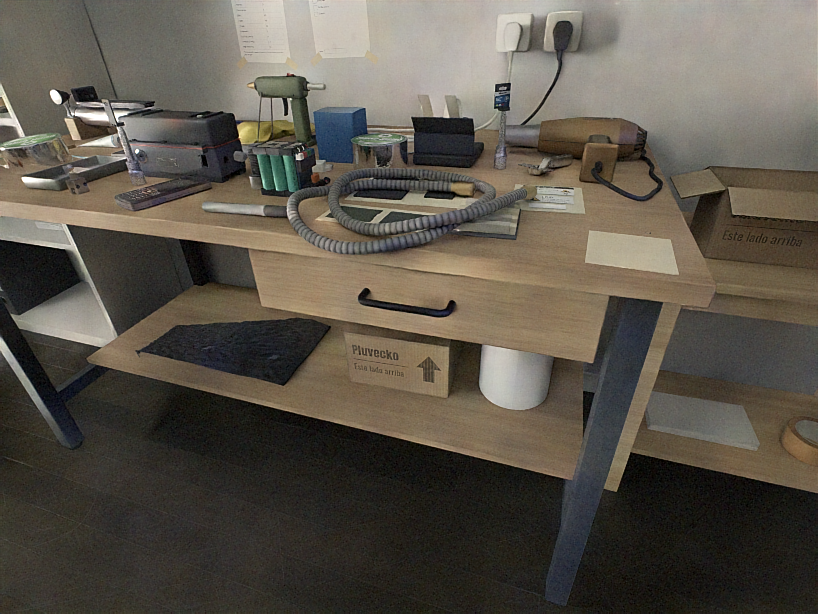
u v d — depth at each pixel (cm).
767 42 85.3
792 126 90.5
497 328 57.6
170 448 124.1
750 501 106.2
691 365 124.2
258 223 60.2
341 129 81.9
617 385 57.5
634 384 56.6
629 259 48.2
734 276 76.8
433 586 92.0
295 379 117.1
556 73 93.8
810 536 98.7
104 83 133.9
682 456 98.8
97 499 111.1
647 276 45.2
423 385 109.5
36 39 115.6
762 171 84.4
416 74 107.8
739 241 79.4
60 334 169.2
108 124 107.7
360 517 105.3
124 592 92.5
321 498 109.8
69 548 100.7
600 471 66.0
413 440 100.6
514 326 56.6
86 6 125.9
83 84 128.2
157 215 63.8
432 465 117.1
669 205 62.0
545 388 105.7
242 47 117.7
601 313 51.9
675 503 106.2
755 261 80.3
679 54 90.3
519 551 97.6
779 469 95.4
